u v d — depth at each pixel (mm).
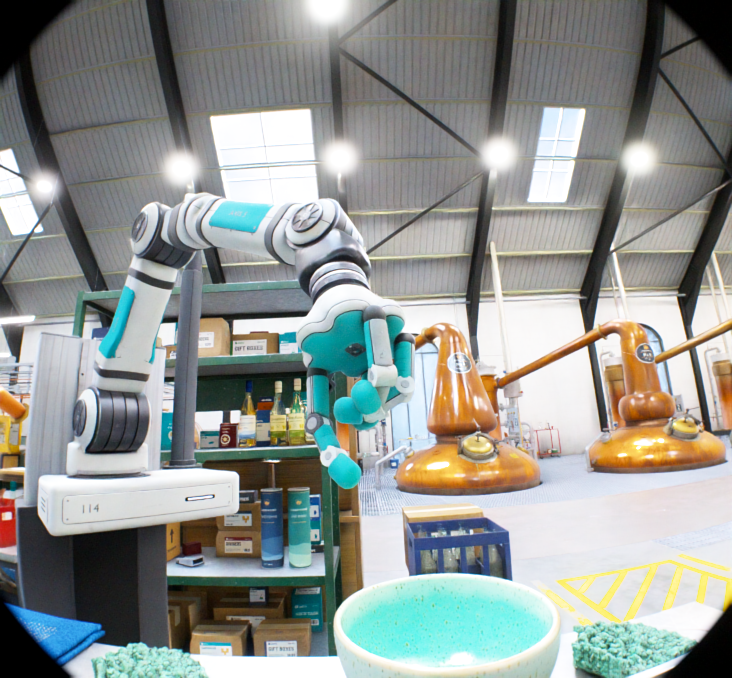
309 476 2156
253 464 2153
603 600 1986
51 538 644
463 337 7776
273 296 1923
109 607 683
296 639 1460
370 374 296
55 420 701
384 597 261
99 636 299
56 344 728
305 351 333
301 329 325
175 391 900
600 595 2058
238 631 1486
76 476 621
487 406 7190
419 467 6638
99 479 602
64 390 724
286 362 1833
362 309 313
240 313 2156
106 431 632
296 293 1898
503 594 249
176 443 867
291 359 1675
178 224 592
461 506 2098
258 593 1680
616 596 2007
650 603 1831
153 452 827
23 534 610
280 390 1812
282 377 2098
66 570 648
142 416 685
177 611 1523
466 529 1827
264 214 474
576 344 8893
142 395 710
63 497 528
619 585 2148
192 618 1636
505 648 228
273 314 2179
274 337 1938
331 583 1461
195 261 984
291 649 1448
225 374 2082
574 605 1986
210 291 1749
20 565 592
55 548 644
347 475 290
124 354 664
